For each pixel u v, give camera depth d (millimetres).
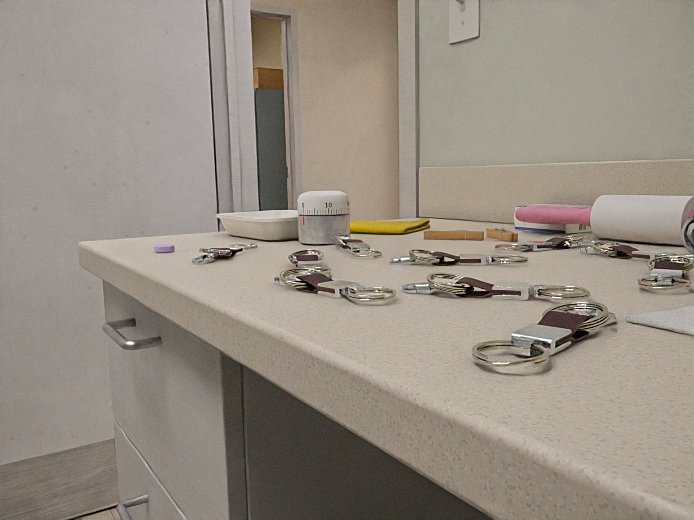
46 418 1746
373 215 4740
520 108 938
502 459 199
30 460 1735
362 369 267
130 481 817
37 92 1644
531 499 190
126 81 1759
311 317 361
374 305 390
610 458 178
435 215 1098
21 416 1711
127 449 813
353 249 635
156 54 1795
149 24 1776
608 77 812
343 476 563
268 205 6121
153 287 530
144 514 765
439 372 257
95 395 1810
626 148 800
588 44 832
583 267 522
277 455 523
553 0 871
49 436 1756
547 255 599
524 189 924
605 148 825
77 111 1700
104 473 1849
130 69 1761
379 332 324
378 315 362
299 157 4334
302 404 531
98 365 1805
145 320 671
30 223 1669
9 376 1684
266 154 6049
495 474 202
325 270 507
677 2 730
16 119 1625
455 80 1049
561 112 878
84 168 1726
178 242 792
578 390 233
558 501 181
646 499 159
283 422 523
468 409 217
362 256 602
